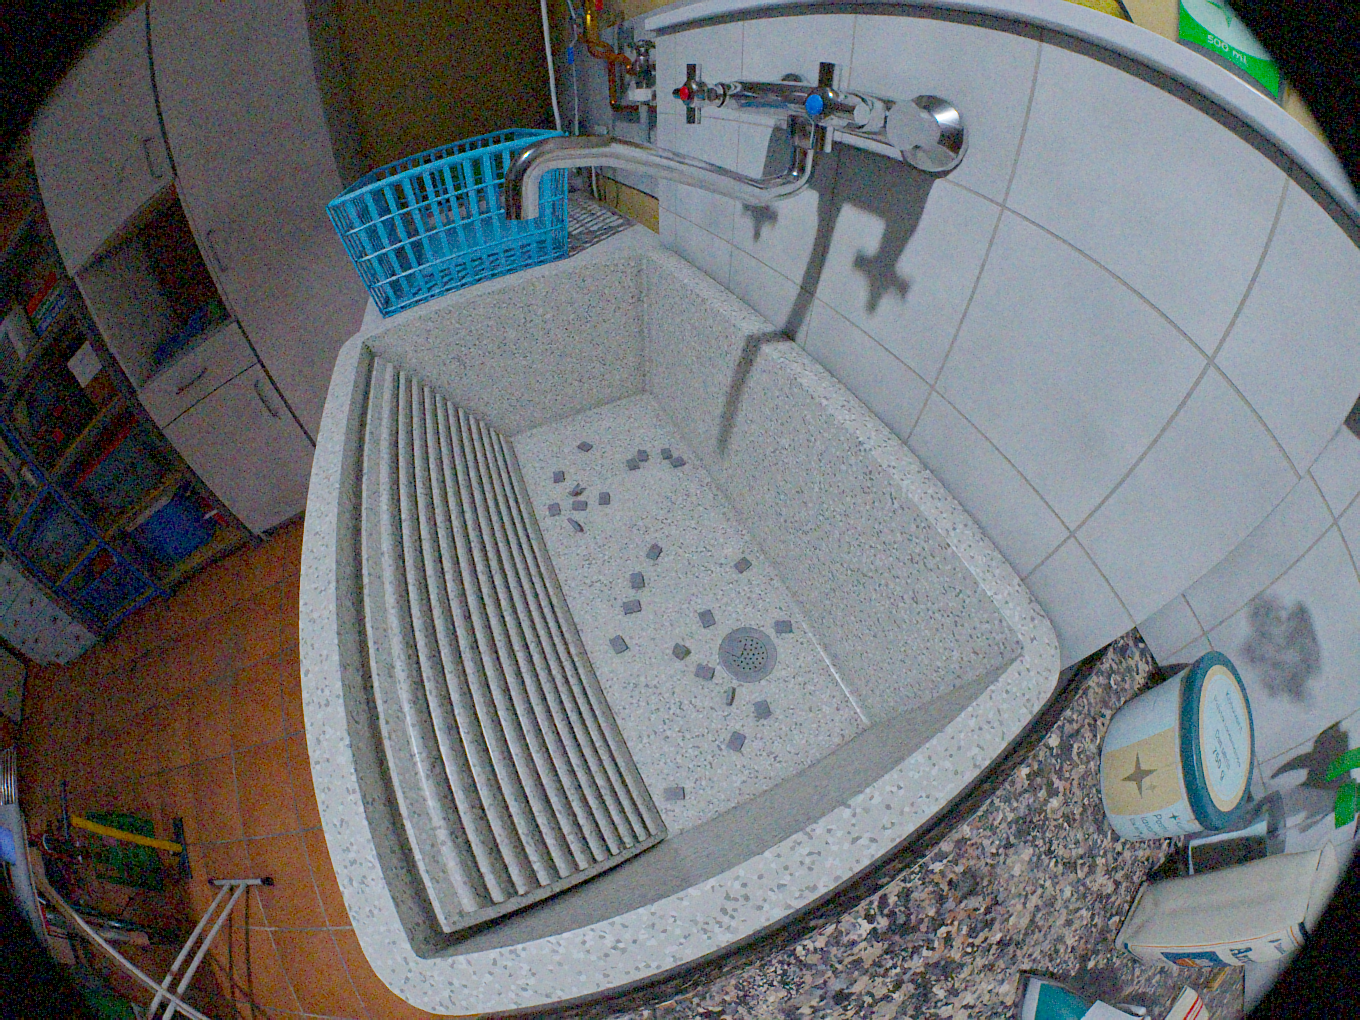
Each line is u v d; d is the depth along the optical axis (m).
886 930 0.144
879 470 0.330
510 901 0.210
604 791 0.362
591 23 0.417
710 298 0.479
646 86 0.435
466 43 0.733
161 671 0.931
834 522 0.413
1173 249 0.084
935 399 0.292
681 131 0.413
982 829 0.169
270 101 0.382
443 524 0.422
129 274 0.479
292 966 0.463
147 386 0.646
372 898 0.146
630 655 0.512
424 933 0.151
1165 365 0.118
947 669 0.315
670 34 0.312
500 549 0.493
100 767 0.549
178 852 0.529
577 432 0.732
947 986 0.113
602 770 0.390
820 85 0.142
